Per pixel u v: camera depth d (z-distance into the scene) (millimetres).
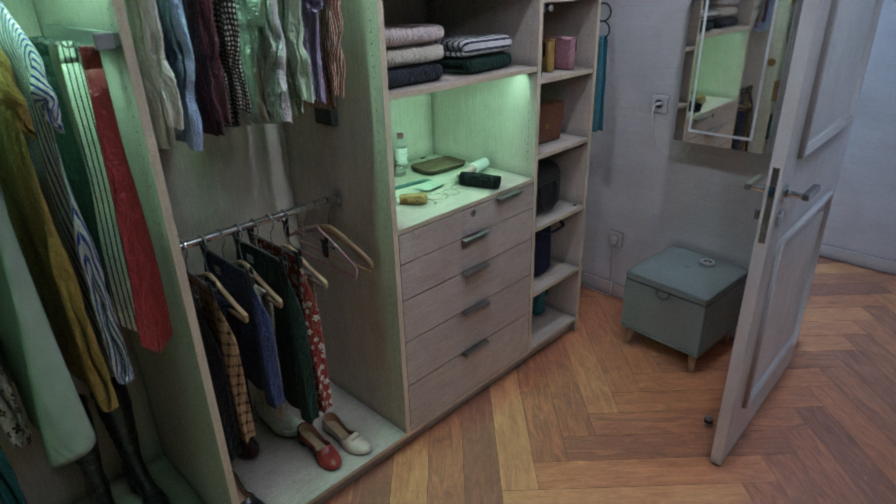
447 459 2300
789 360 2776
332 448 2204
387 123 1821
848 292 3416
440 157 2698
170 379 1829
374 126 1855
